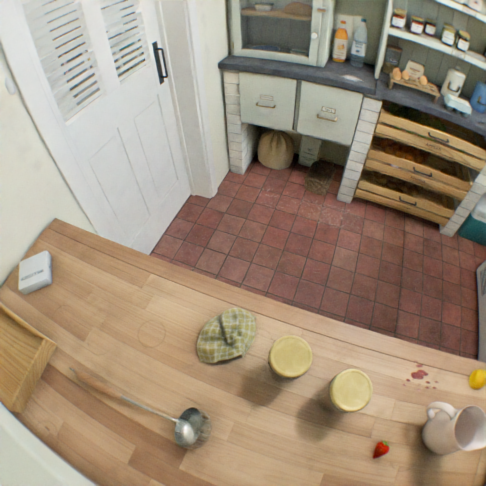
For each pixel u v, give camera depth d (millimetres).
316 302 1592
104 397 521
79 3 721
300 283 1667
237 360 569
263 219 1960
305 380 537
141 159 1450
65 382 535
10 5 396
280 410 505
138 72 1191
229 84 1640
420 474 389
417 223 1896
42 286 676
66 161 811
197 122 1584
